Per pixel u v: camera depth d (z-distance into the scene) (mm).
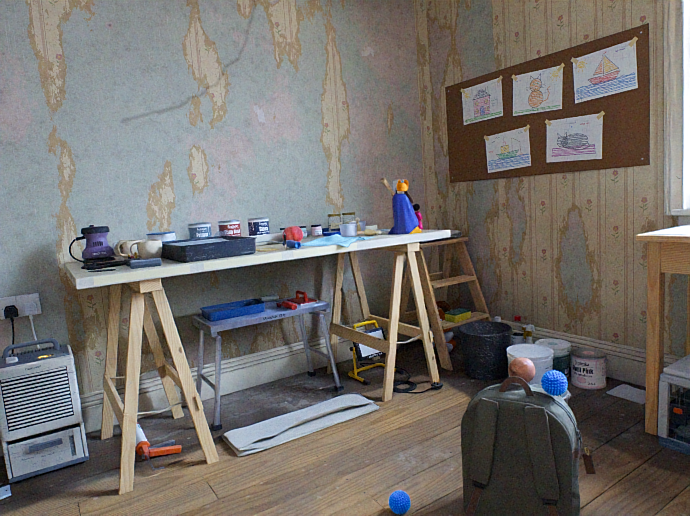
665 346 2183
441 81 3129
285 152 2673
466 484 1408
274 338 2708
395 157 3096
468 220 3089
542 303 2706
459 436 1947
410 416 2157
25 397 1796
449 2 2987
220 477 1768
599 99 2288
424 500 1552
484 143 2897
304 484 1689
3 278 1998
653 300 1780
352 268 2817
